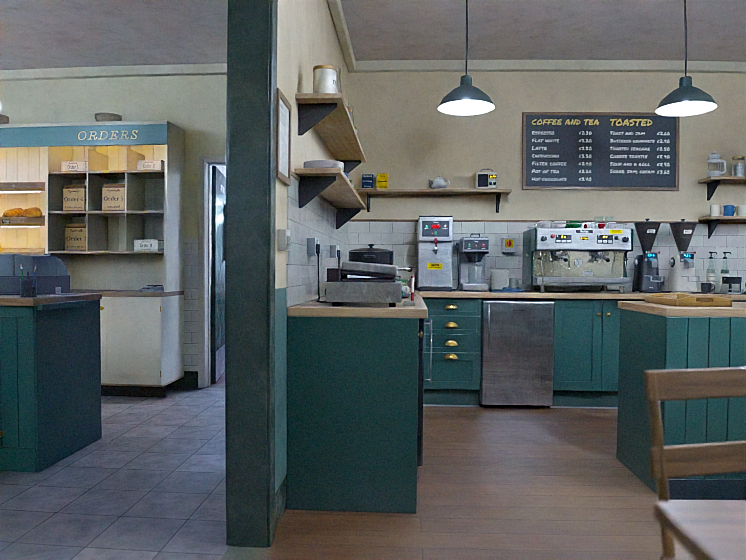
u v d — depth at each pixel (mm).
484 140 5208
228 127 2276
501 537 2401
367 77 5255
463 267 5016
